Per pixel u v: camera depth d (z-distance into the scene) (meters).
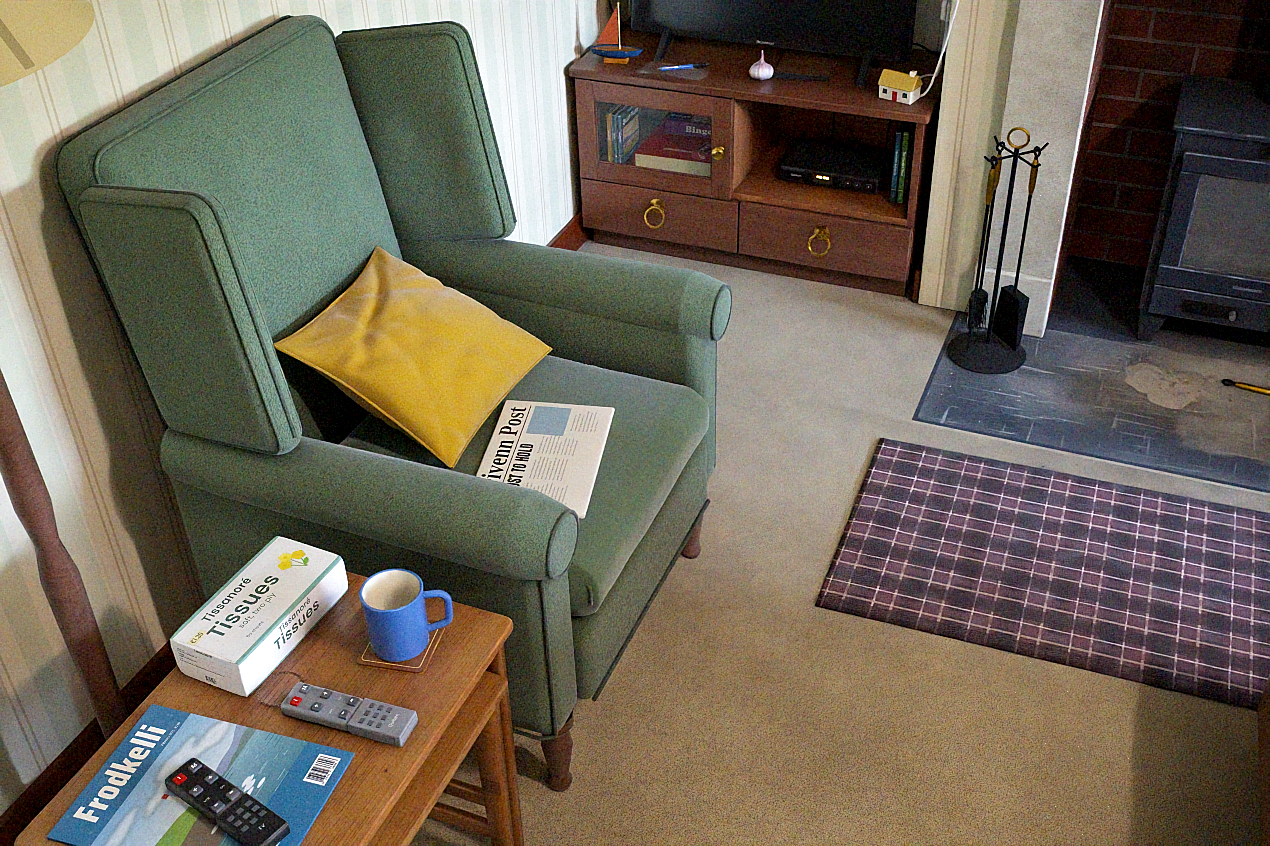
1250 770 2.194
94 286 2.024
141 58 2.018
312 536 1.989
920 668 2.396
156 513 2.268
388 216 2.434
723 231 3.478
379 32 2.265
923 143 3.175
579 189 3.647
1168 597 2.519
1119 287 3.451
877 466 2.865
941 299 3.376
